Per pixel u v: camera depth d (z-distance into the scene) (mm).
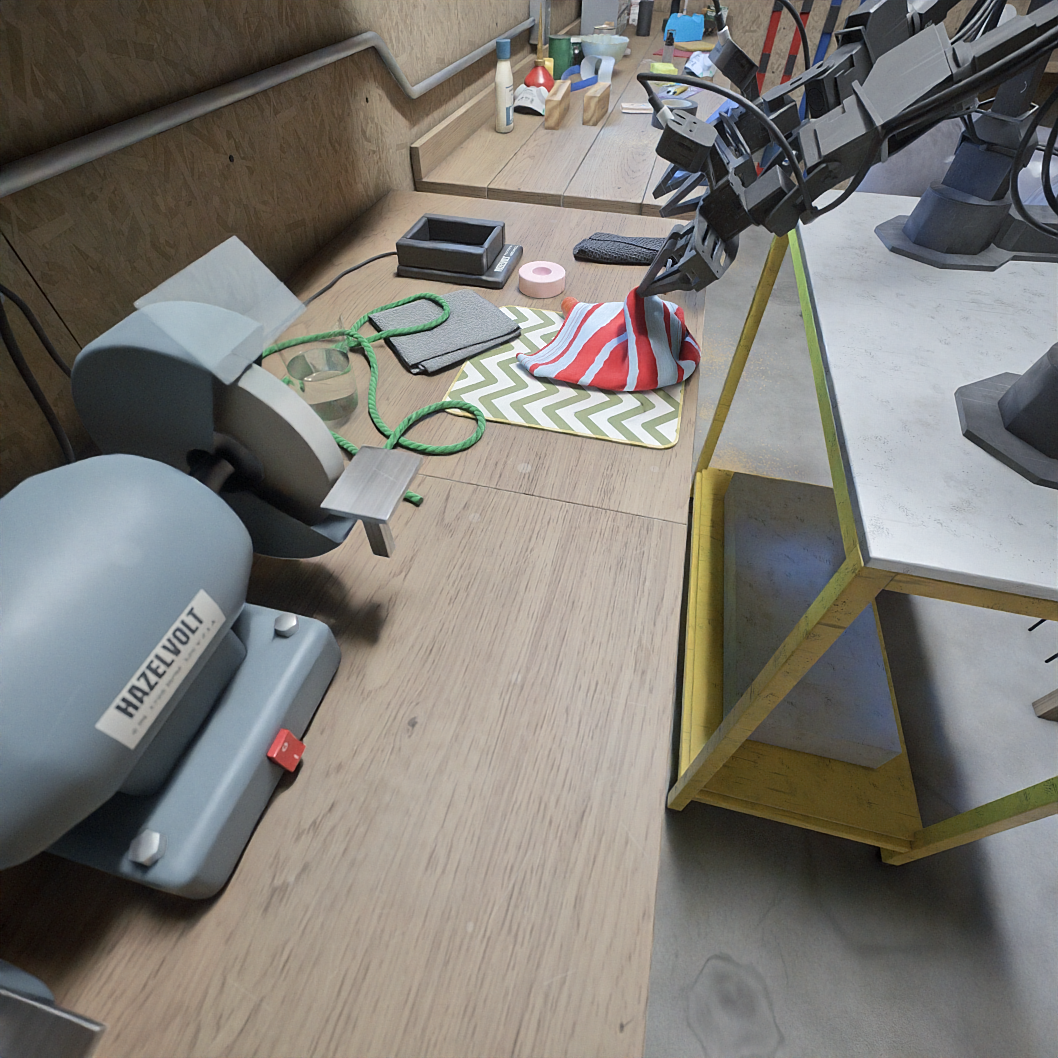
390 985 297
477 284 817
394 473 372
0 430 498
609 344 661
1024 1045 954
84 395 334
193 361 291
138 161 575
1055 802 755
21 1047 186
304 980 298
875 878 1114
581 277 846
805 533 1386
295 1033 284
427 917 317
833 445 633
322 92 835
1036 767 1261
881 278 851
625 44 1738
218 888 314
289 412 332
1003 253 895
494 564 483
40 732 220
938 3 599
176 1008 290
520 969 302
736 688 1115
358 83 918
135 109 562
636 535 507
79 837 293
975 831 892
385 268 858
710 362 2337
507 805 356
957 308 791
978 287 835
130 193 574
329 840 342
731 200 530
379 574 475
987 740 1300
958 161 865
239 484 388
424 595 461
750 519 1414
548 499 536
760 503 1452
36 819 225
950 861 1135
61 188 509
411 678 412
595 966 303
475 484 549
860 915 1073
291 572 475
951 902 1089
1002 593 490
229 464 360
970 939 1051
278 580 469
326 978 298
